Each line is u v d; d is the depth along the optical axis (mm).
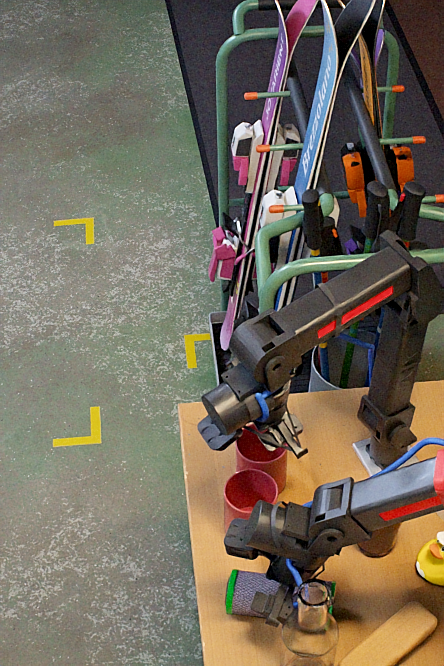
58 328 3123
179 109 3841
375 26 1983
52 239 3382
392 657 1529
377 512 1355
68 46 4160
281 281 1832
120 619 2489
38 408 2924
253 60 4048
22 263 3311
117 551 2616
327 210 1959
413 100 3860
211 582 1677
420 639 1552
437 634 1602
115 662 2412
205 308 3165
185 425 1889
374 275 1472
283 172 2440
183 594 2533
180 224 3416
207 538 1732
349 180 2255
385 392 1666
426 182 3536
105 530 2658
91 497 2725
